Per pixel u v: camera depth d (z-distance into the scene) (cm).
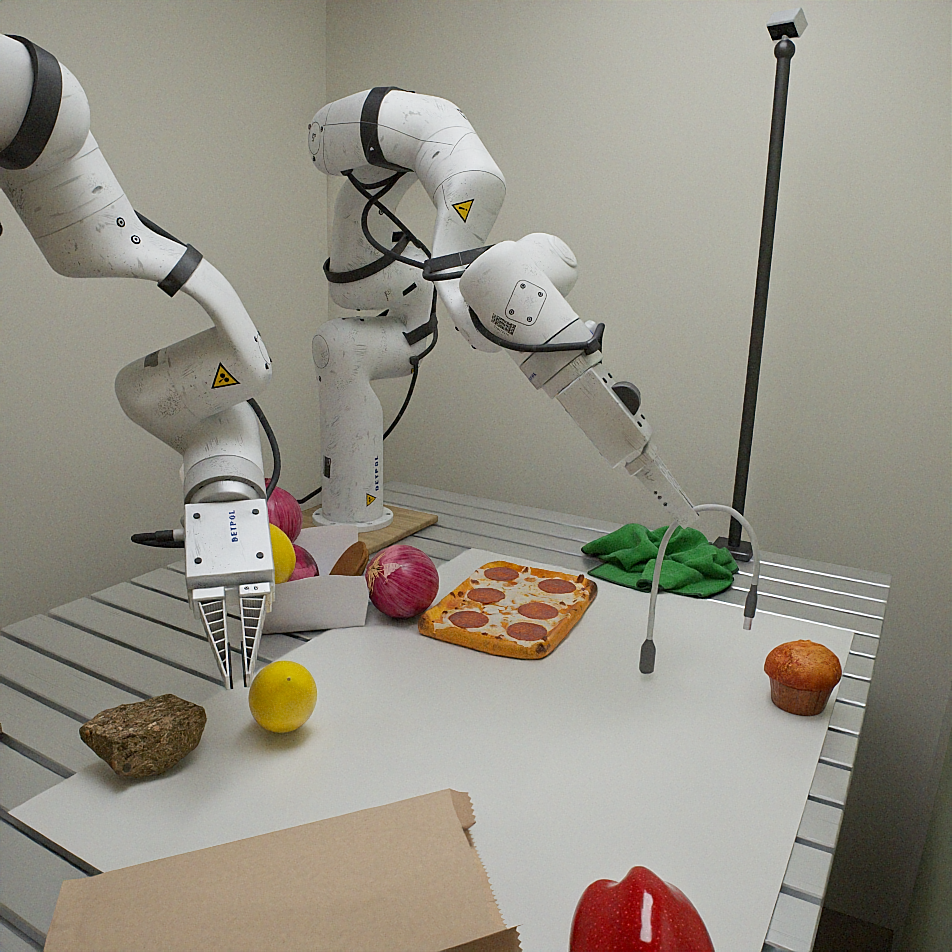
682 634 95.3
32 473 124.7
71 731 72.7
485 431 167.6
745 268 136.4
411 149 93.4
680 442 148.3
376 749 71.5
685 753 72.1
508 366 161.9
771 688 80.5
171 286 68.8
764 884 56.6
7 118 54.8
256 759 69.4
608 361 151.7
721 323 140.2
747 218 134.5
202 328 150.2
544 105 147.0
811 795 67.2
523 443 164.0
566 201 148.9
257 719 70.8
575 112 144.5
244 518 72.6
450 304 87.5
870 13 119.2
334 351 117.3
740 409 141.8
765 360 138.0
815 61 124.3
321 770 68.3
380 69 161.5
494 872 57.4
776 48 104.8
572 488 160.8
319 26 163.8
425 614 94.5
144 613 97.1
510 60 148.2
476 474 170.9
